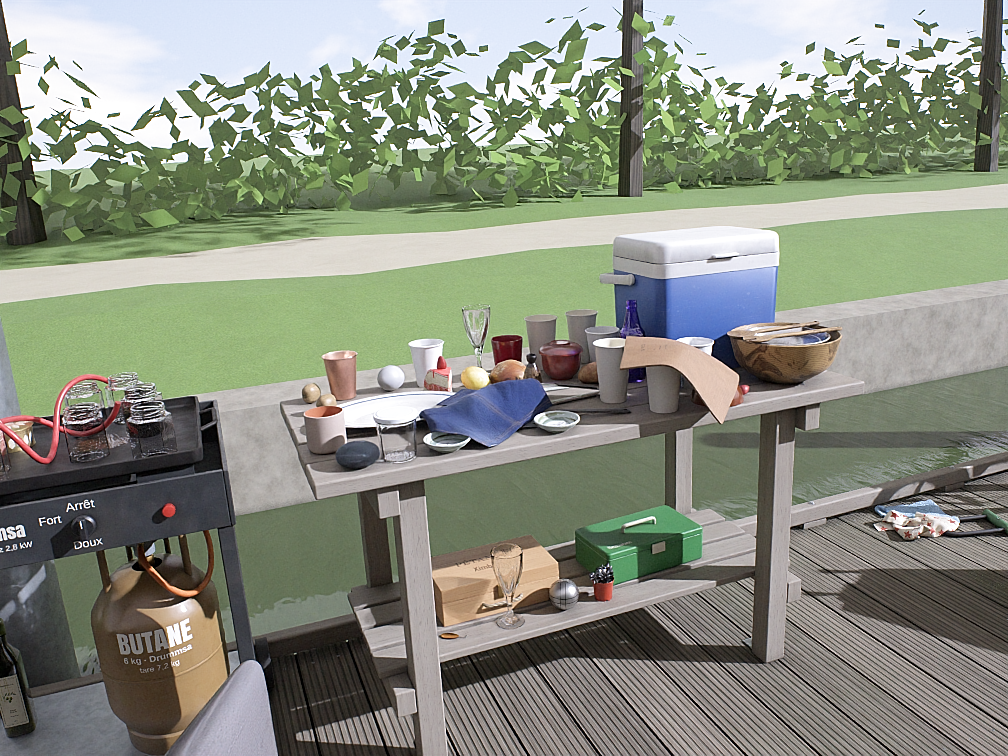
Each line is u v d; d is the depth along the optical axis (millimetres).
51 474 1400
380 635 1879
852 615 2268
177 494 1439
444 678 2096
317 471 1539
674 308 1971
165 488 1429
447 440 1645
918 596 2340
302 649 2201
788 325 1991
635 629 2265
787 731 1834
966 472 3030
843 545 2662
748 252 2011
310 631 2199
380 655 1802
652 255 1951
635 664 2110
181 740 857
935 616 2237
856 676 2008
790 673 2036
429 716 1740
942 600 2311
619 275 2092
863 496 2854
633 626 2280
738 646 2160
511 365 2007
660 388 1747
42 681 2061
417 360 2043
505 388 1777
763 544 2017
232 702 906
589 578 2081
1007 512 2818
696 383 1681
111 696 1665
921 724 1826
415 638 1683
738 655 2122
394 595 2049
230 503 1477
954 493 2993
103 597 1645
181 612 1639
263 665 2028
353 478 1504
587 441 1671
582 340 2189
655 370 1738
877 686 1973
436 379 1957
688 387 1933
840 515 2875
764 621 2057
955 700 1897
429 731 1749
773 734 1828
